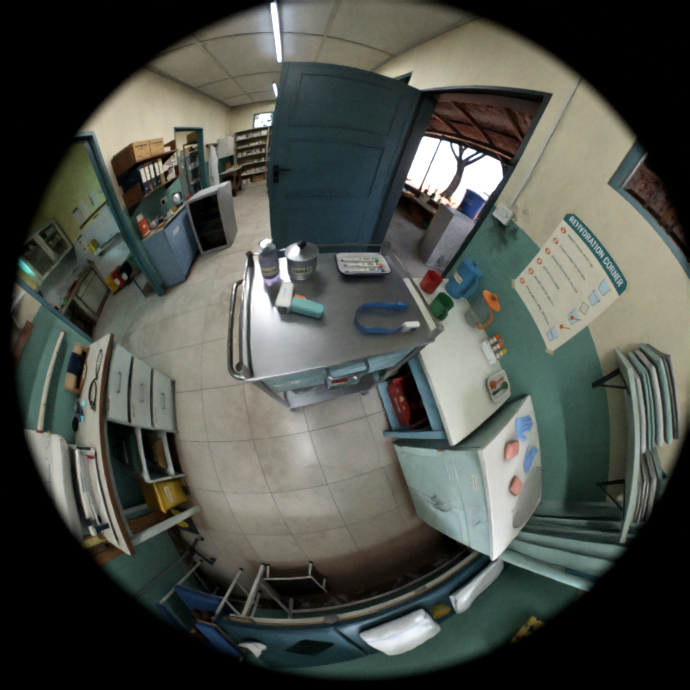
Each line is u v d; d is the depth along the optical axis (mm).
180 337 1069
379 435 1115
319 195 1154
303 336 422
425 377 638
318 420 1091
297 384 540
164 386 714
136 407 352
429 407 629
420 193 2981
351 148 797
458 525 370
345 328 455
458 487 447
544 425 390
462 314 769
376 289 544
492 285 670
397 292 558
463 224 1532
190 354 1042
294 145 669
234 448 842
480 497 325
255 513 619
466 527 323
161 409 602
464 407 540
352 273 526
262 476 801
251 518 581
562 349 342
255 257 1674
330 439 1044
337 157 859
